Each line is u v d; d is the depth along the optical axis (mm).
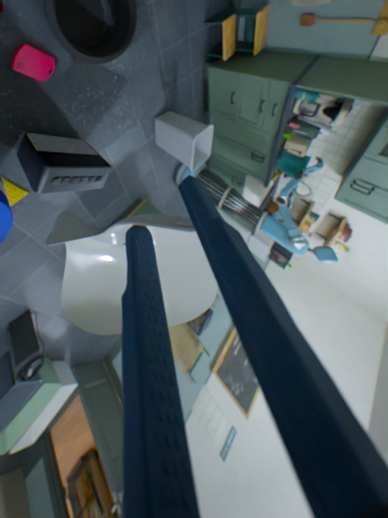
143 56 419
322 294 3225
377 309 2871
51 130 340
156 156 2211
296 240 1696
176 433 64
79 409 3196
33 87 299
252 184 2534
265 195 2808
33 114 312
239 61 2047
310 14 1715
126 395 72
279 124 1843
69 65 323
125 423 67
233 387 2707
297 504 2082
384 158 1587
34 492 2419
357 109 1815
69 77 330
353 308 3044
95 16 321
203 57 2166
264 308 60
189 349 1265
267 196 2800
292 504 2087
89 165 286
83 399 2325
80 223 158
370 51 1569
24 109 301
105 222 2005
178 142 1785
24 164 276
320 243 3009
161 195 2593
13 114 293
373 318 2931
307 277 3417
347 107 1513
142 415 65
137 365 75
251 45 2043
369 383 2534
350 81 1444
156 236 180
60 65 314
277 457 2290
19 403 1686
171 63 1855
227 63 2067
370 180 1752
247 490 2185
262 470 2251
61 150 299
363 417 2371
